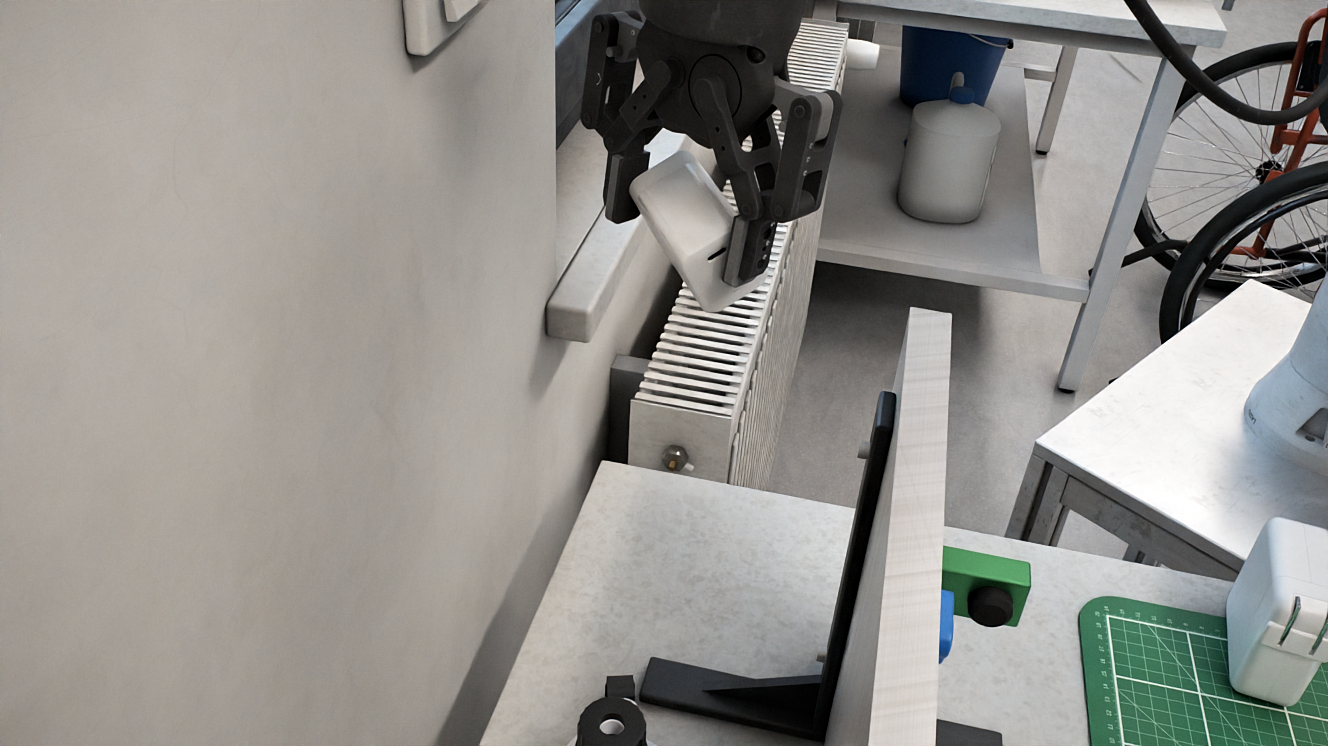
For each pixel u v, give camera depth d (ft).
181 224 1.185
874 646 1.266
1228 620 2.366
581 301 2.657
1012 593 1.812
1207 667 2.299
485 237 2.145
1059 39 6.247
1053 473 3.435
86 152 1.024
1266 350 3.926
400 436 1.899
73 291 1.040
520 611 2.942
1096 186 10.165
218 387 1.313
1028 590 1.802
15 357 0.983
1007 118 9.234
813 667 2.247
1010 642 2.331
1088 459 3.377
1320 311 3.304
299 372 1.503
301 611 1.640
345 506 1.727
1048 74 10.208
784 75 1.657
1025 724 2.166
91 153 1.031
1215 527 3.164
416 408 1.948
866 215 7.695
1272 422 3.456
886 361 7.710
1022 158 8.608
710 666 2.234
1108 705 2.206
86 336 1.069
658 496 2.628
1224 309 4.135
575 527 2.529
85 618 1.145
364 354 1.697
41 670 1.092
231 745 1.502
